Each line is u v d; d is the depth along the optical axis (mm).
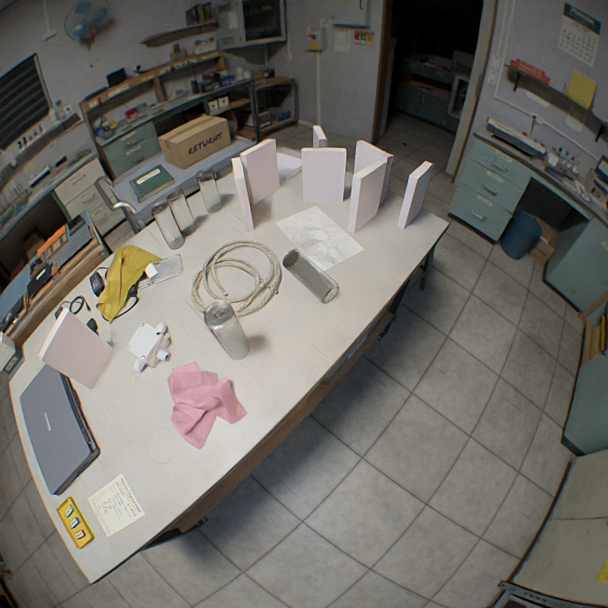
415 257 736
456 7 2337
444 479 1007
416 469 1050
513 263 1727
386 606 654
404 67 2721
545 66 890
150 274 691
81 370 484
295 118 2864
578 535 428
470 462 1036
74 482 381
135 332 560
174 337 608
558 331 1395
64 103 1210
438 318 1483
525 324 1440
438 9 2590
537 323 1439
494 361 1320
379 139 2767
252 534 895
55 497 341
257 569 792
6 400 1073
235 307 653
